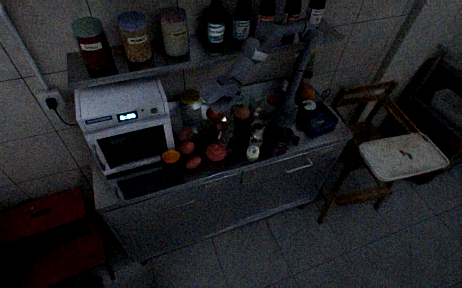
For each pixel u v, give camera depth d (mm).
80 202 1469
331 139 1367
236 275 1749
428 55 1938
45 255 1531
